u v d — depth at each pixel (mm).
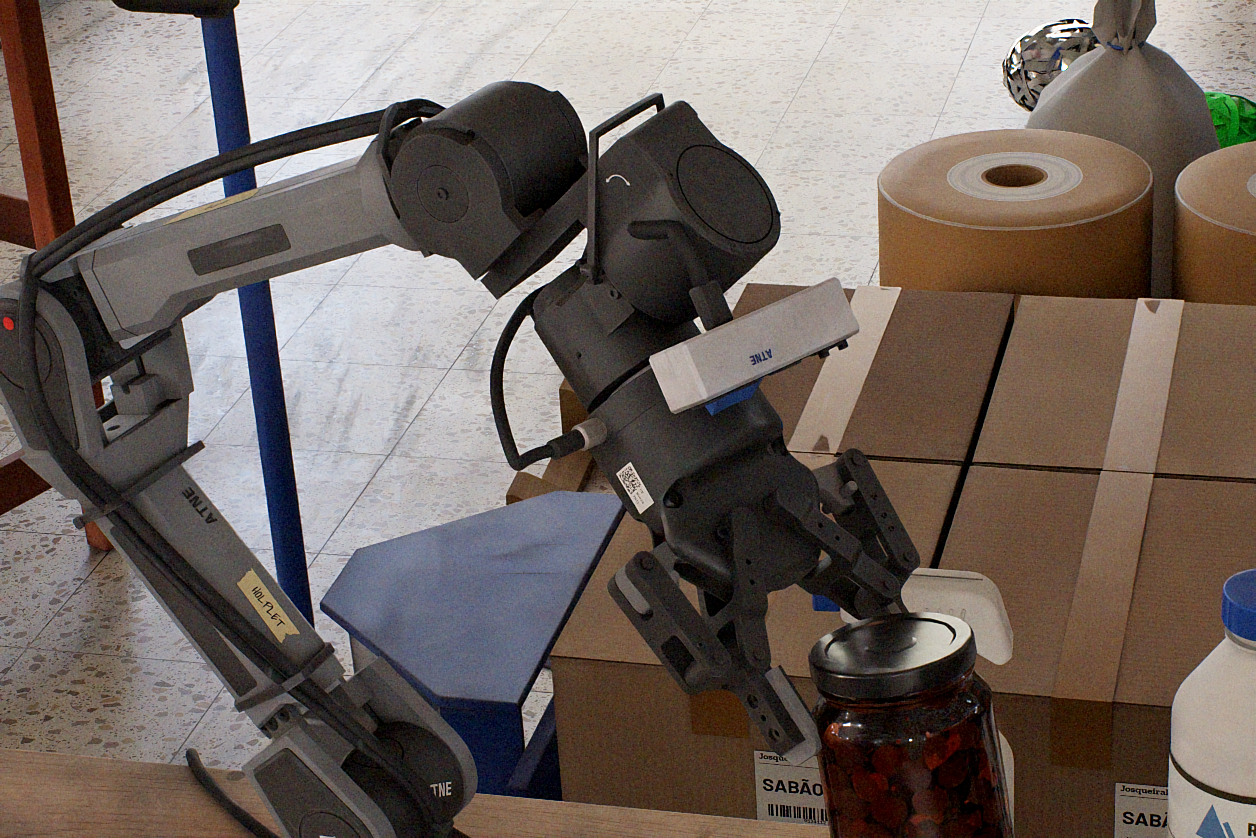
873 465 2531
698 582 1112
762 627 1095
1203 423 2567
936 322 2810
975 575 1318
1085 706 2150
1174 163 3883
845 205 4772
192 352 4379
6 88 5640
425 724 1359
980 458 2531
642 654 2253
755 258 1089
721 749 2259
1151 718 2141
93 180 5118
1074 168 3581
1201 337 2737
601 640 2277
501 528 2828
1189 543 2364
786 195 4832
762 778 2259
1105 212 3437
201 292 1239
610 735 2282
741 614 1092
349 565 2776
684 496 1109
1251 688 1292
